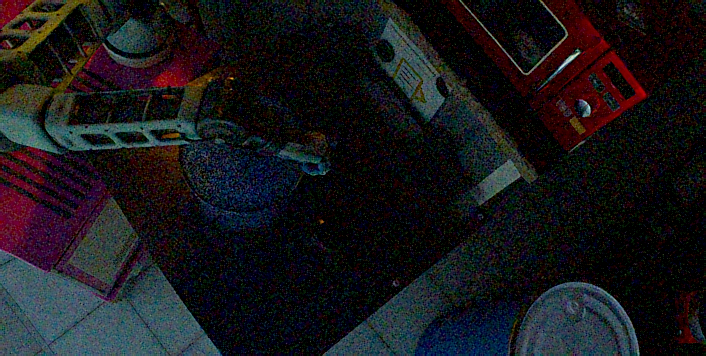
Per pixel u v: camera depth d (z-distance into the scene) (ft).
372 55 3.750
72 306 4.290
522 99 3.045
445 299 6.260
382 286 3.393
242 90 1.929
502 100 3.205
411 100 3.810
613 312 4.272
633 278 5.819
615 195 7.971
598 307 4.226
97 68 3.078
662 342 5.351
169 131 1.930
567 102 2.960
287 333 3.047
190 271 2.835
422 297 6.129
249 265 3.015
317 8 4.001
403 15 3.009
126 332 4.514
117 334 4.465
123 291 4.418
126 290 4.516
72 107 1.772
